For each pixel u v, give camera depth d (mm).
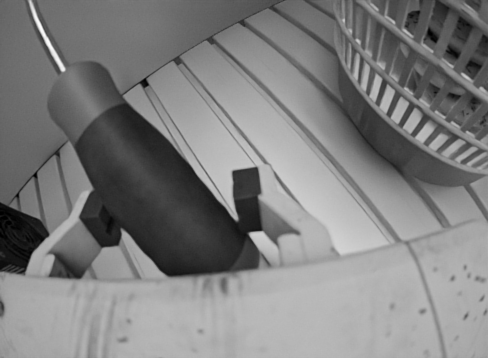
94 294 51
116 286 53
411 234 200
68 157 281
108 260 228
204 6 270
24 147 245
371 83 164
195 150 256
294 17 308
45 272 64
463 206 198
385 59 262
